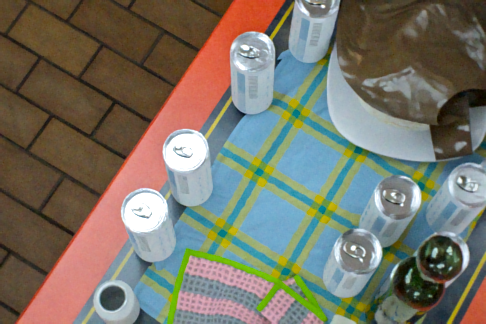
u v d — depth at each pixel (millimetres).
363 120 1314
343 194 1293
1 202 2238
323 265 1265
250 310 1229
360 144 1293
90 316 1241
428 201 1294
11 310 2165
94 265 1262
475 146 1293
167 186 1294
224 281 1253
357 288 1202
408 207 1155
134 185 1296
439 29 1322
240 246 1271
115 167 2268
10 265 2195
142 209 1146
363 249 1135
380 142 1301
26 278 2187
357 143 1293
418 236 1279
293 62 1350
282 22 1369
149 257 1236
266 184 1297
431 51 1288
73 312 1244
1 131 2289
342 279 1164
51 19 2378
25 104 2311
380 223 1179
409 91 1254
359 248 1139
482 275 1266
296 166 1305
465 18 1337
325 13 1229
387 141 1304
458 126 1275
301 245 1273
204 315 1238
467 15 1340
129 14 2385
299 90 1328
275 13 1374
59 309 1245
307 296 1243
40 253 2204
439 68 1261
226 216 1283
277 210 1286
